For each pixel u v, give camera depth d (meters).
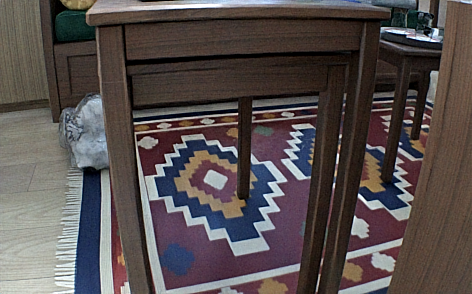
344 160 0.534
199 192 1.057
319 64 0.502
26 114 1.635
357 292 0.712
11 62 1.551
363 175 1.151
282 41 0.435
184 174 1.148
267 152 1.294
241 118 0.934
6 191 1.034
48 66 1.439
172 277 0.754
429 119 1.619
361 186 1.101
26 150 1.291
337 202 0.563
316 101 1.824
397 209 0.978
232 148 1.319
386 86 2.017
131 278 0.496
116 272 0.758
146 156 1.254
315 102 1.793
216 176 1.140
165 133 1.431
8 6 1.456
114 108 0.405
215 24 0.406
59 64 1.451
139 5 0.382
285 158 1.254
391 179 1.105
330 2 0.476
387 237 0.870
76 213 0.955
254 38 0.424
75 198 1.020
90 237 0.860
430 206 0.381
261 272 0.779
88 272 0.759
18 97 1.618
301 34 0.438
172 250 0.831
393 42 1.050
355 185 0.544
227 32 0.413
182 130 1.460
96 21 0.358
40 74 1.612
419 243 0.400
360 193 1.066
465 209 0.332
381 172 1.117
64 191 1.051
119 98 0.403
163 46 0.399
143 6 0.369
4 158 1.228
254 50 0.429
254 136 1.415
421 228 0.396
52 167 1.180
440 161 0.362
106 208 0.982
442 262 0.364
